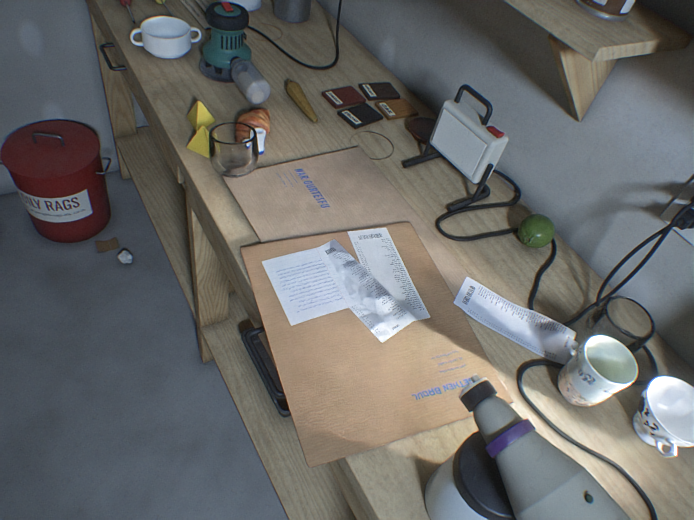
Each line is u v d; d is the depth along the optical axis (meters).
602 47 0.583
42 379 1.517
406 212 0.930
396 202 0.943
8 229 1.849
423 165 1.039
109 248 1.875
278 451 1.290
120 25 1.192
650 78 0.744
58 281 1.746
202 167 0.919
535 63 0.908
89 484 1.356
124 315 1.707
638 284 0.860
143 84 1.053
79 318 1.670
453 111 0.920
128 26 1.195
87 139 1.735
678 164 0.746
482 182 0.935
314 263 0.806
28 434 1.409
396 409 0.674
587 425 0.713
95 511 1.317
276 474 1.253
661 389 0.719
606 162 0.846
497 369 0.748
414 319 0.769
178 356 1.646
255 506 1.397
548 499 0.428
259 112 1.001
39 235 1.857
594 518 0.412
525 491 0.443
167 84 1.067
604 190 0.865
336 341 0.720
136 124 2.031
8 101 1.710
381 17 1.241
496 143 0.873
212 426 1.519
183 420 1.515
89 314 1.686
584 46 0.595
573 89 0.772
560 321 0.831
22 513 1.282
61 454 1.392
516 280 0.874
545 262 0.916
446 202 0.976
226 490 1.410
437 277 0.834
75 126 1.771
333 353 0.707
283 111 1.076
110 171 2.131
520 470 0.453
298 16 1.339
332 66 1.226
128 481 1.379
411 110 1.152
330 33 1.346
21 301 1.671
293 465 1.274
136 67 1.089
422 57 1.158
